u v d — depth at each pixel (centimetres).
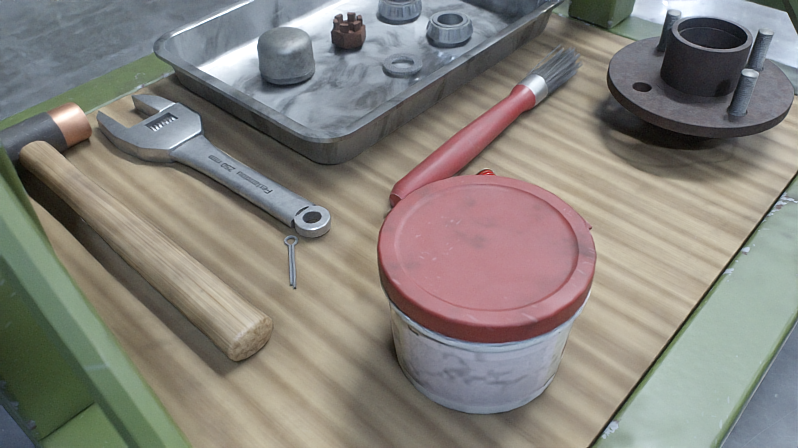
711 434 37.3
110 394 25.0
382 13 72.1
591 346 41.7
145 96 60.5
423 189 39.4
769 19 113.8
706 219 49.7
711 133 51.4
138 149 55.3
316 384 40.1
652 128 57.9
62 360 36.2
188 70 58.3
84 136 56.9
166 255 44.4
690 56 52.6
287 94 62.5
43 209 51.8
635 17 72.4
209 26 65.3
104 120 57.8
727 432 38.0
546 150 56.0
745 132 51.5
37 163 52.1
